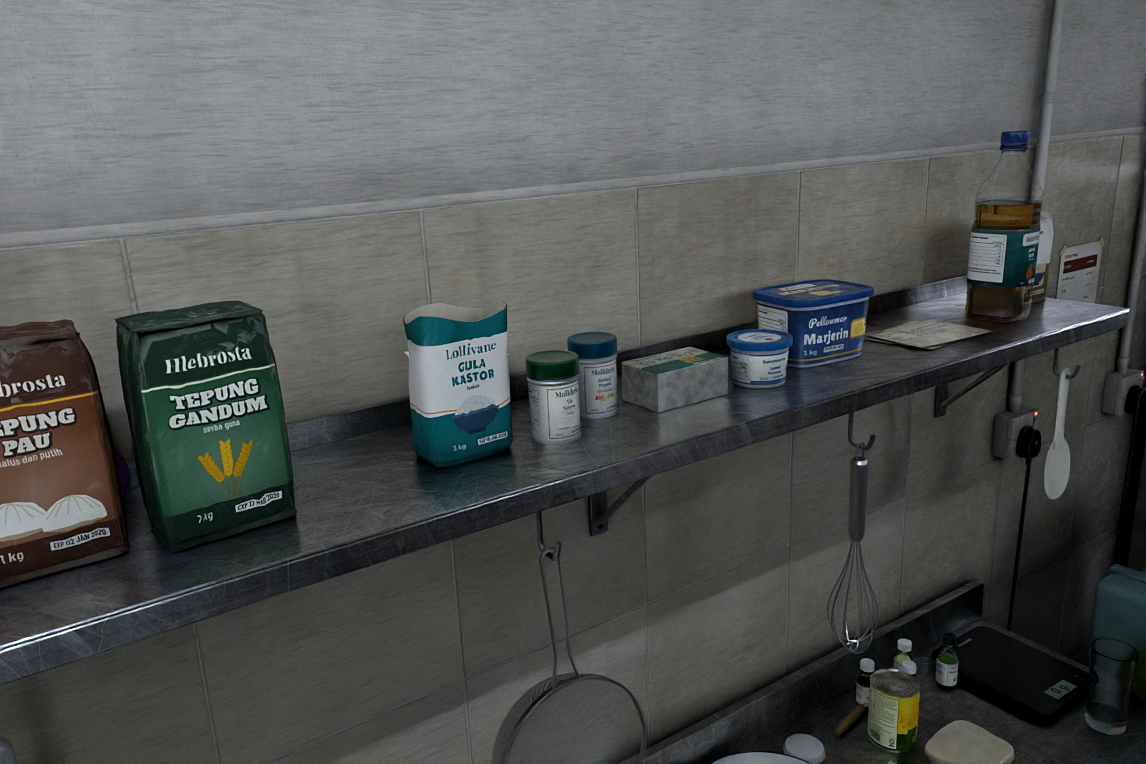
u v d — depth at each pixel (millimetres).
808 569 1509
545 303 1100
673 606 1344
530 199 1058
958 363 1183
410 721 1122
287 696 1020
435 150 983
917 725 1446
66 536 703
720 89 1188
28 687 866
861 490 1116
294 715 1030
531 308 1090
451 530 797
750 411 1013
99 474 707
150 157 830
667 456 925
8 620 647
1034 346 1278
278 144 890
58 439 684
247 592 703
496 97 1010
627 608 1291
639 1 1089
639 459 904
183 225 858
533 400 935
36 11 761
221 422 729
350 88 918
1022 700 1524
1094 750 1430
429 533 785
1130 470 2104
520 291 1076
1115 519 2115
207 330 717
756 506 1401
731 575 1403
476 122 1003
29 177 783
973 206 1546
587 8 1051
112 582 693
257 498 762
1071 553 2030
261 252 898
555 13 1029
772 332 1130
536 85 1035
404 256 984
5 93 761
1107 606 1626
